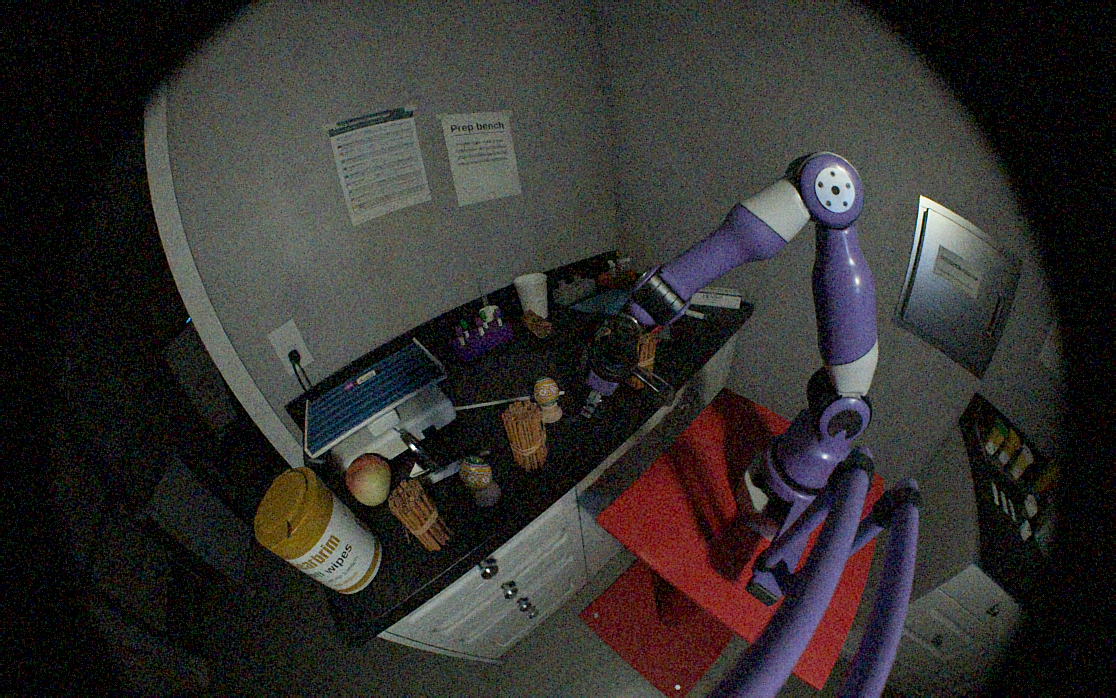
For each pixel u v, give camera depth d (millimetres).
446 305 794
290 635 876
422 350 558
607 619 976
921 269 320
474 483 376
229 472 1885
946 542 253
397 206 563
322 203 436
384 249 599
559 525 594
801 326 754
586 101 687
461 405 588
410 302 716
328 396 506
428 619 434
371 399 455
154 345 1130
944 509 312
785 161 491
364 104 352
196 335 1367
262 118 207
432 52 345
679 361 625
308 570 253
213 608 842
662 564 355
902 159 200
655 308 274
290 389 571
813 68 210
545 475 447
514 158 682
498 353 747
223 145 175
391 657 885
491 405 591
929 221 229
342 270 551
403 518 312
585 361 415
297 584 1111
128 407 678
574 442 490
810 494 280
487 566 440
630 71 582
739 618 275
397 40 269
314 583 1129
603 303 894
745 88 406
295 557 233
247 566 1149
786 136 435
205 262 287
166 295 1129
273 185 328
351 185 459
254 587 1046
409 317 734
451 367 730
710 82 460
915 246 309
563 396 583
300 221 421
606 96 712
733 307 813
